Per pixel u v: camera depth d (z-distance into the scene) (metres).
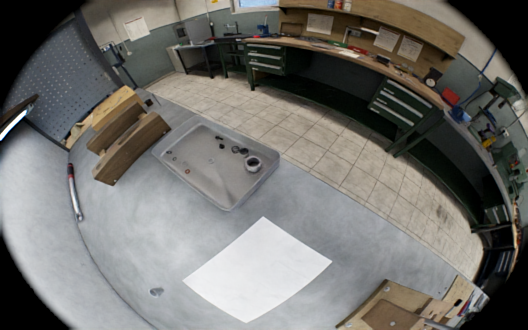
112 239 0.226
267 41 0.959
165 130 0.358
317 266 0.216
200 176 0.302
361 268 0.204
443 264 0.154
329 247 0.233
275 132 1.481
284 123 1.540
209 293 0.189
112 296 0.119
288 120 1.561
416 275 0.166
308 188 0.288
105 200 0.275
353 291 0.179
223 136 0.350
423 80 0.684
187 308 0.163
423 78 0.688
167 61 2.149
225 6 0.905
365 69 1.166
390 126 1.319
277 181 0.296
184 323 0.135
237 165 0.312
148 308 0.142
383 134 1.257
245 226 0.257
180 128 0.332
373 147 1.389
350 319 0.130
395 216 1.040
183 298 0.176
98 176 0.238
